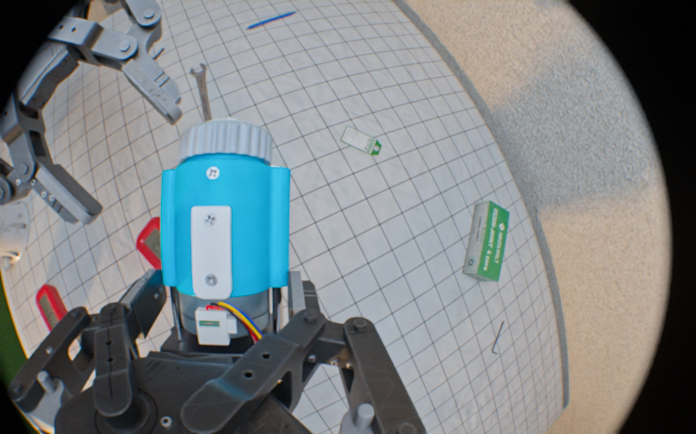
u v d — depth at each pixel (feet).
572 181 1.439
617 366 1.265
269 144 0.435
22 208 1.126
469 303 1.703
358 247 1.588
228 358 0.263
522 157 1.832
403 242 1.639
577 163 1.328
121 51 0.230
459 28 1.615
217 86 1.502
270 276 0.464
